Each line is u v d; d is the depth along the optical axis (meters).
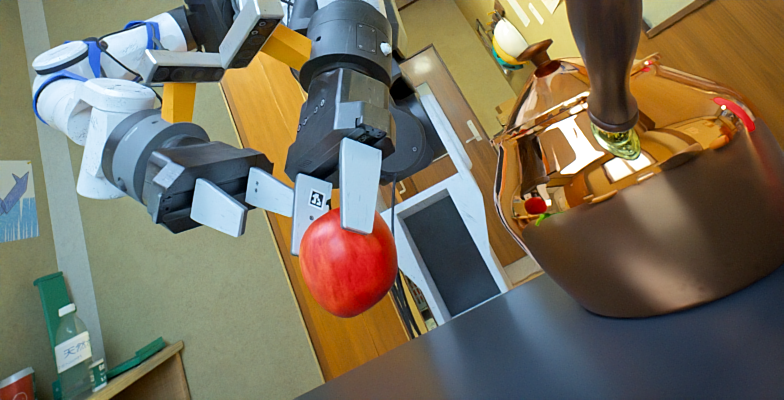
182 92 0.453
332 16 0.413
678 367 0.205
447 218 0.631
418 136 0.656
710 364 0.196
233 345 1.251
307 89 0.420
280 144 1.755
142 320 1.344
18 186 1.499
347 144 0.316
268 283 1.279
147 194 0.392
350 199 0.290
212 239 1.365
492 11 2.918
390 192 3.192
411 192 3.611
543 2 1.864
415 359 0.372
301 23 0.452
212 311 1.297
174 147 0.416
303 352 1.198
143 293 1.370
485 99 3.941
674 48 1.039
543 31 2.093
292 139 1.905
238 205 0.340
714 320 0.224
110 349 1.342
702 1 0.852
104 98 0.489
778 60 0.756
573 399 0.221
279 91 2.083
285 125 1.918
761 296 0.223
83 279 1.438
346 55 0.379
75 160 1.593
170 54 0.443
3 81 1.662
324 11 0.425
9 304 1.291
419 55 4.269
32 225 1.472
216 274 1.328
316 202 0.359
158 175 0.365
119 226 1.464
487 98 3.940
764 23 0.741
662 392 0.195
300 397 0.425
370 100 0.352
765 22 0.737
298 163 0.358
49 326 1.282
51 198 1.569
